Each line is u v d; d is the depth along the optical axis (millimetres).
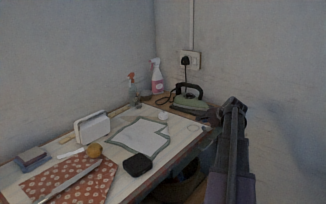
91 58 1248
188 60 1434
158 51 1630
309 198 1298
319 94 1086
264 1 1096
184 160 1097
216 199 426
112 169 932
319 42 1016
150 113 1355
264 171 1423
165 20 1499
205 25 1332
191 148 1061
